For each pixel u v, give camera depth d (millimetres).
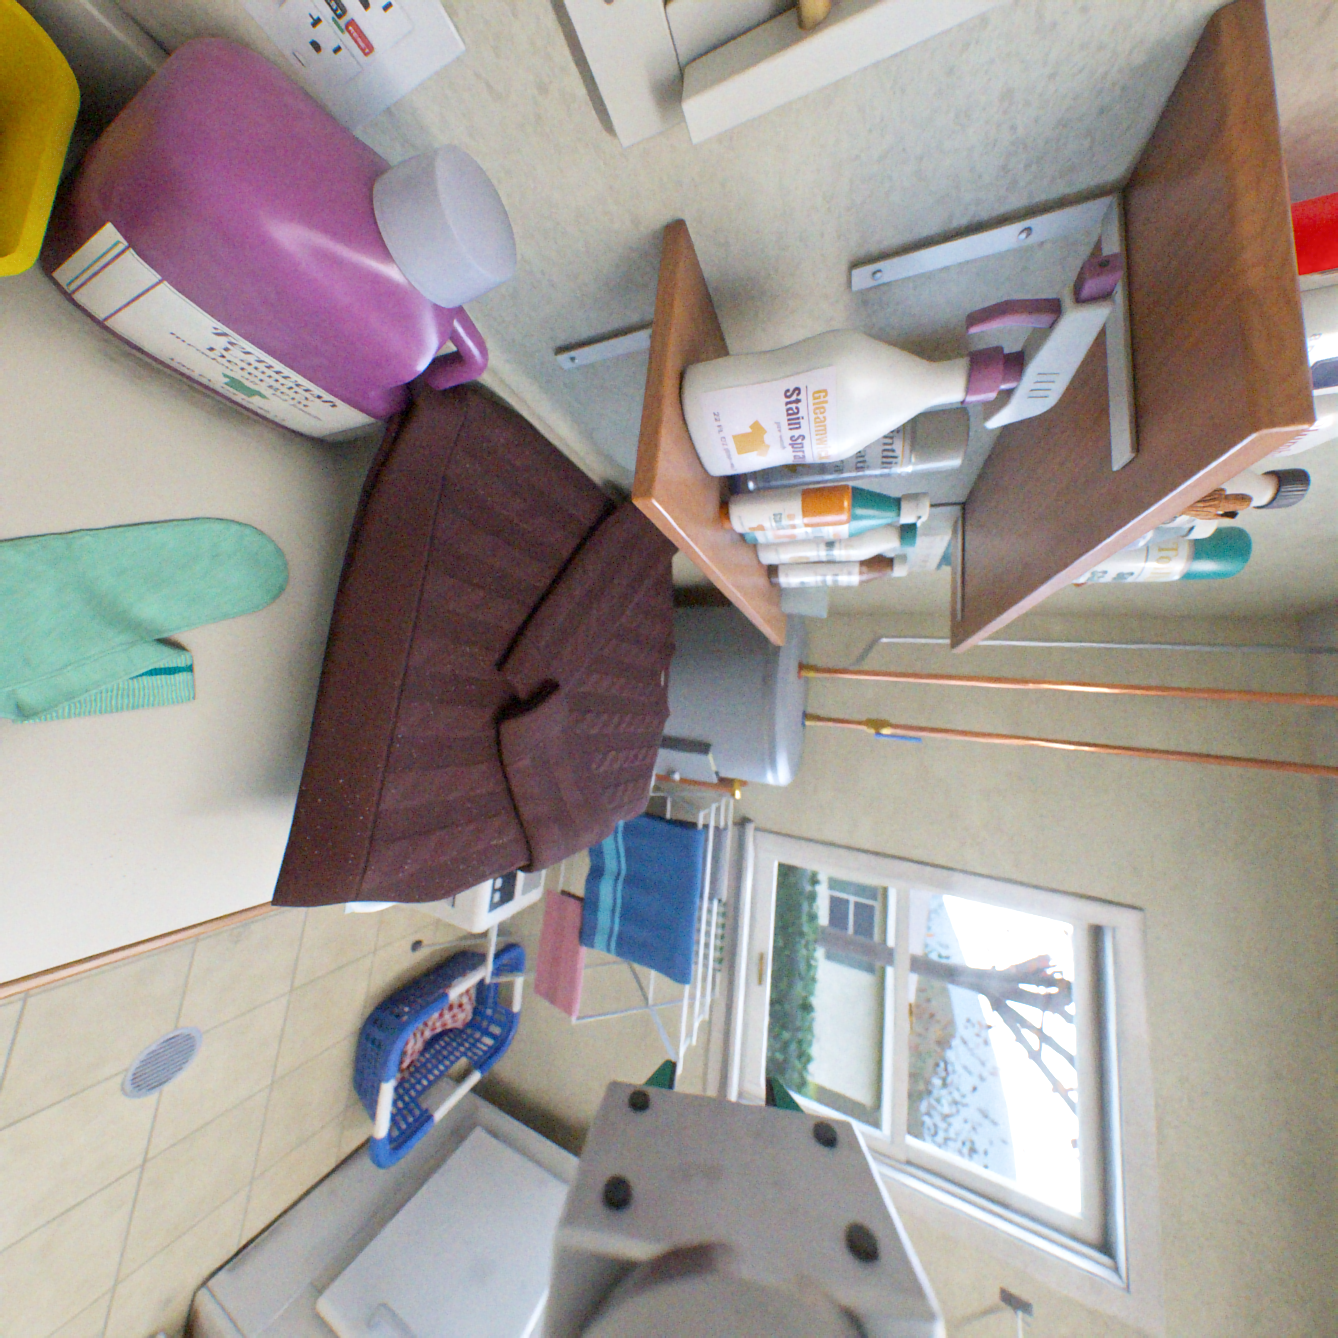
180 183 214
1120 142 271
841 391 297
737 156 296
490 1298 1027
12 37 238
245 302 264
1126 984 1086
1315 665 1042
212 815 368
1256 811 1057
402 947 1477
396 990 1463
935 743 1341
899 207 316
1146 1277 993
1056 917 1223
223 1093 1061
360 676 365
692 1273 75
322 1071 1263
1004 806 1249
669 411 320
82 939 308
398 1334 931
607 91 257
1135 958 1085
